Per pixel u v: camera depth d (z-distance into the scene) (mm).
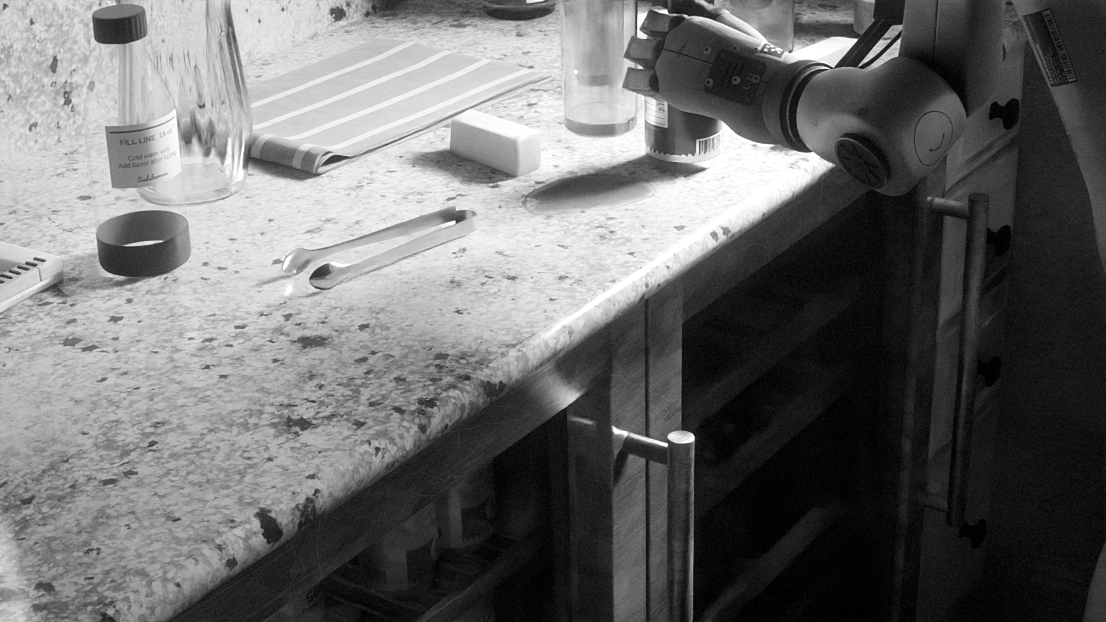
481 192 1612
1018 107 2118
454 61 1916
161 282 1460
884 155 1269
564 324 1384
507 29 2038
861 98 1276
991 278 2261
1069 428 2383
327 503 1186
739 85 1376
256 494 1168
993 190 2193
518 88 1850
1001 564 2515
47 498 1166
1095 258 2278
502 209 1577
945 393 2207
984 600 2551
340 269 1440
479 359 1329
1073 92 1057
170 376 1315
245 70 1936
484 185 1626
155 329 1384
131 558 1102
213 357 1341
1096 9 1034
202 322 1393
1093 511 2406
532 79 1858
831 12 2074
